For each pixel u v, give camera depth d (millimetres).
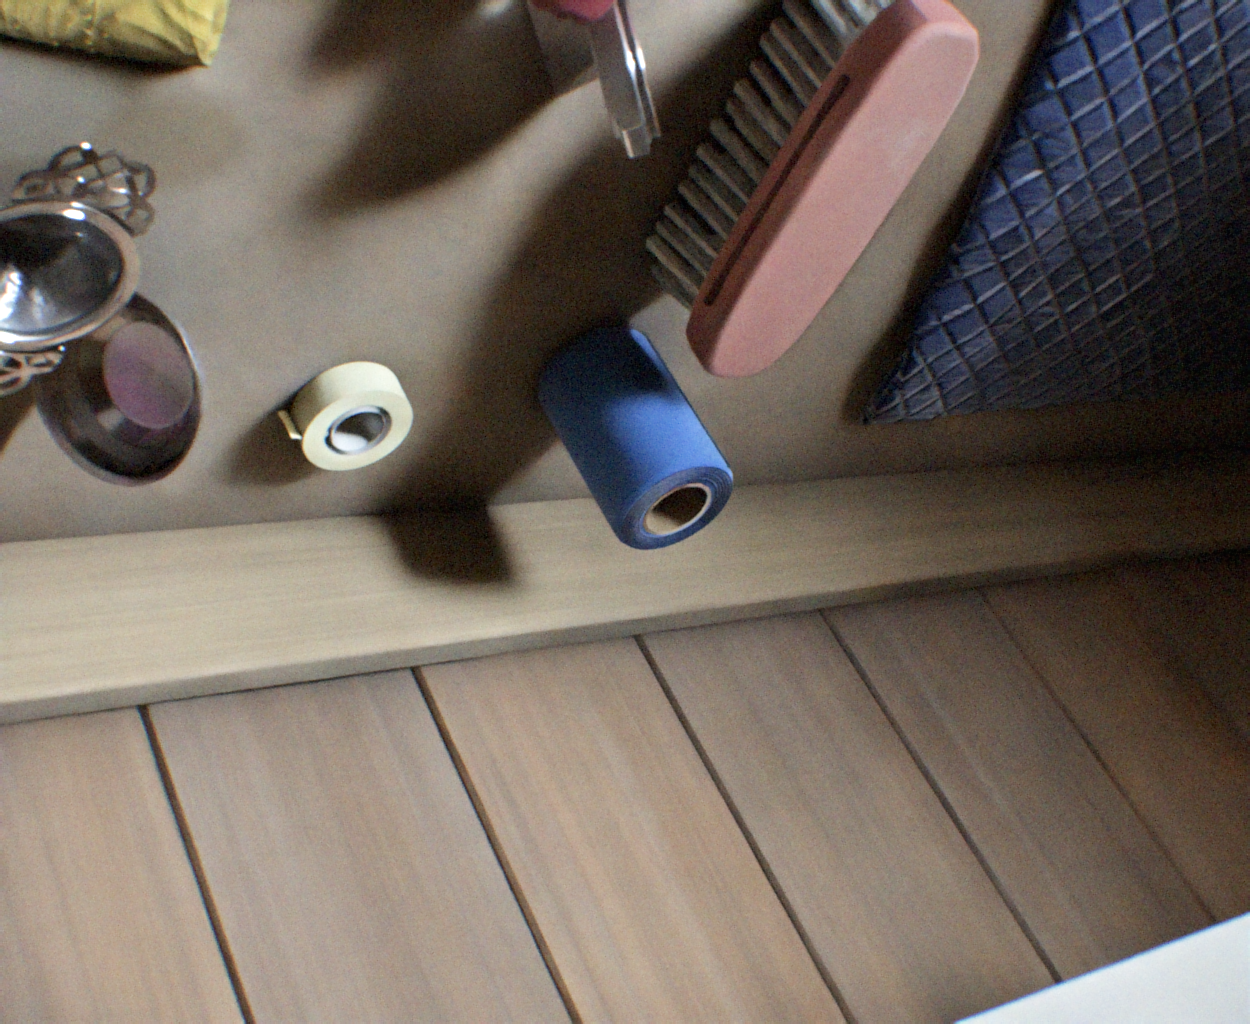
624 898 763
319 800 730
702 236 736
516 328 775
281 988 660
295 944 676
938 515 1054
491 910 728
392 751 766
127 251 594
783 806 847
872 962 799
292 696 764
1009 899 869
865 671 950
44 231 603
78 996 622
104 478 647
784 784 858
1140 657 1078
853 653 957
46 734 696
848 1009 773
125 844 675
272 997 655
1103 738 1000
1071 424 1132
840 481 1035
